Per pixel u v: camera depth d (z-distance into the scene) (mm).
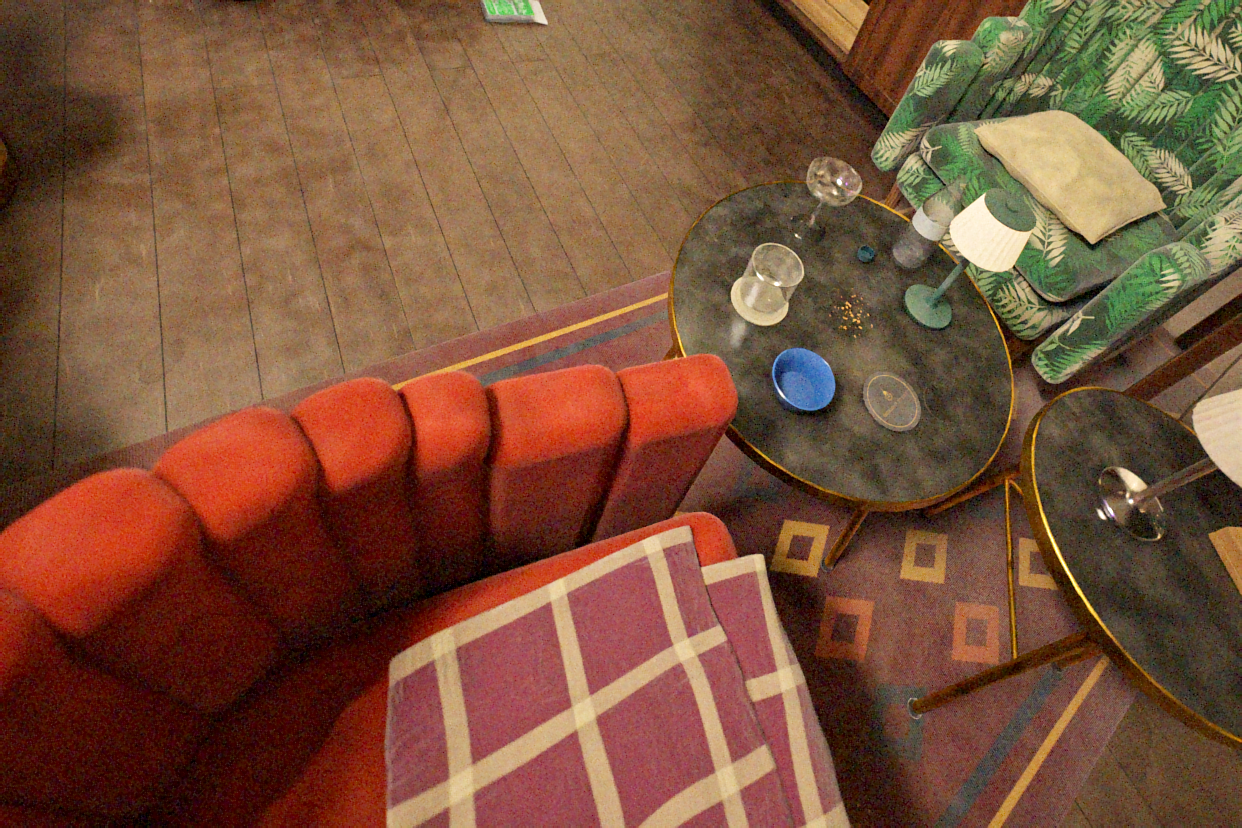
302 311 1182
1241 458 645
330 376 1117
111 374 1028
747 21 2507
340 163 1442
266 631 502
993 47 1485
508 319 1297
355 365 1143
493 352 1233
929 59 1484
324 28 1743
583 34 2100
